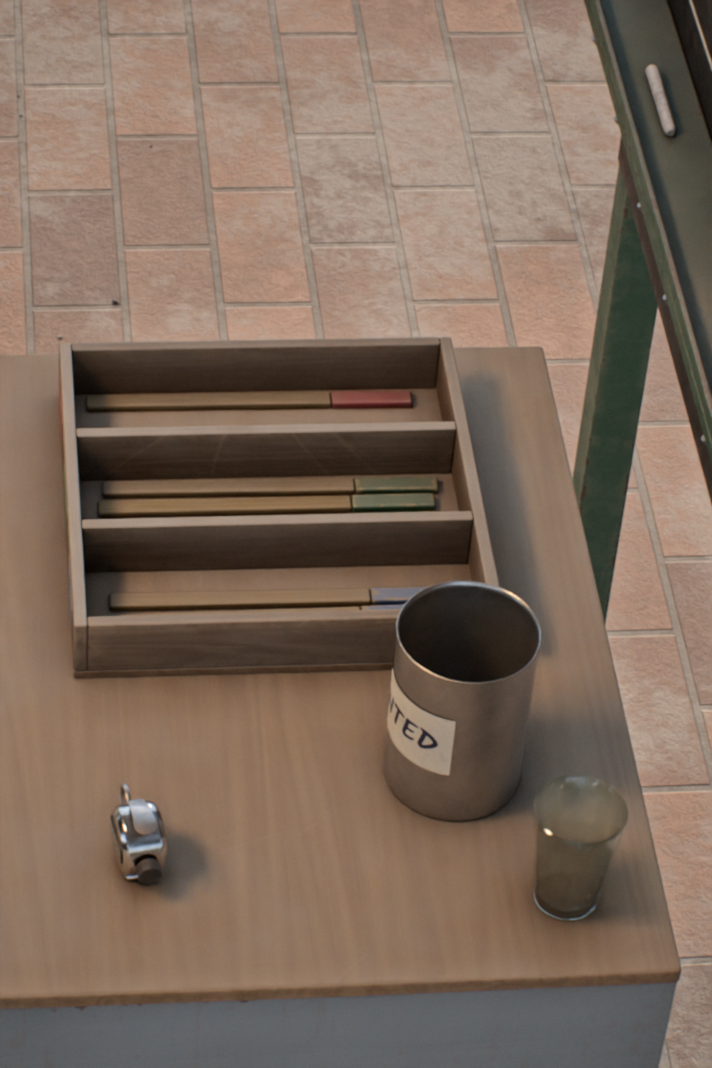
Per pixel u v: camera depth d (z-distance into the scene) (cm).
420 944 199.3
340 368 235.0
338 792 208.2
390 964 198.0
